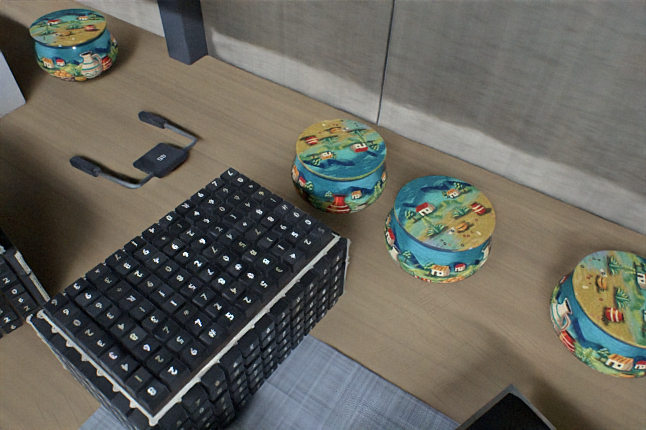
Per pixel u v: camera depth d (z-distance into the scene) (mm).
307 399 396
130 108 634
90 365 329
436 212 446
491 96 559
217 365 338
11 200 525
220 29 725
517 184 569
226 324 334
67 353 334
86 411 386
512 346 435
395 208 451
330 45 636
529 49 505
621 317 383
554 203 551
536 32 491
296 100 658
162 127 598
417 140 656
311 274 383
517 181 611
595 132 521
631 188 538
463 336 440
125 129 607
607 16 450
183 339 325
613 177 541
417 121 636
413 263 445
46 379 401
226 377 344
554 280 483
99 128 606
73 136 595
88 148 582
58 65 624
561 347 436
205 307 345
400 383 410
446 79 577
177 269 362
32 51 711
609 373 397
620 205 557
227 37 728
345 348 428
